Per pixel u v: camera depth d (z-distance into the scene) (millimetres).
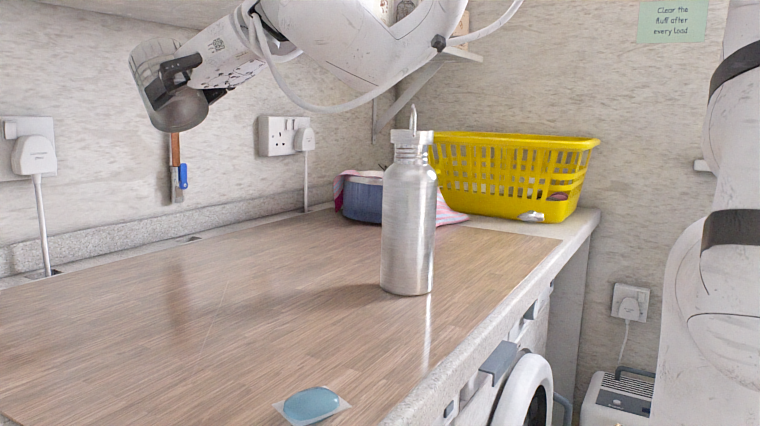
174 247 896
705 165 1252
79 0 714
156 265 794
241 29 588
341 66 529
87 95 812
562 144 1116
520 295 726
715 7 1224
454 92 1573
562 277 1471
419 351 538
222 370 486
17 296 649
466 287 738
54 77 766
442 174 1283
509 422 889
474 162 1531
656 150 1329
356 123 1492
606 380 1342
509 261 874
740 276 296
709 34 1238
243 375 478
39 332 550
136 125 892
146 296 665
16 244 734
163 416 410
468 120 1563
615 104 1361
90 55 809
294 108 1250
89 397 432
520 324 995
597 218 1363
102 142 842
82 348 518
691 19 1251
